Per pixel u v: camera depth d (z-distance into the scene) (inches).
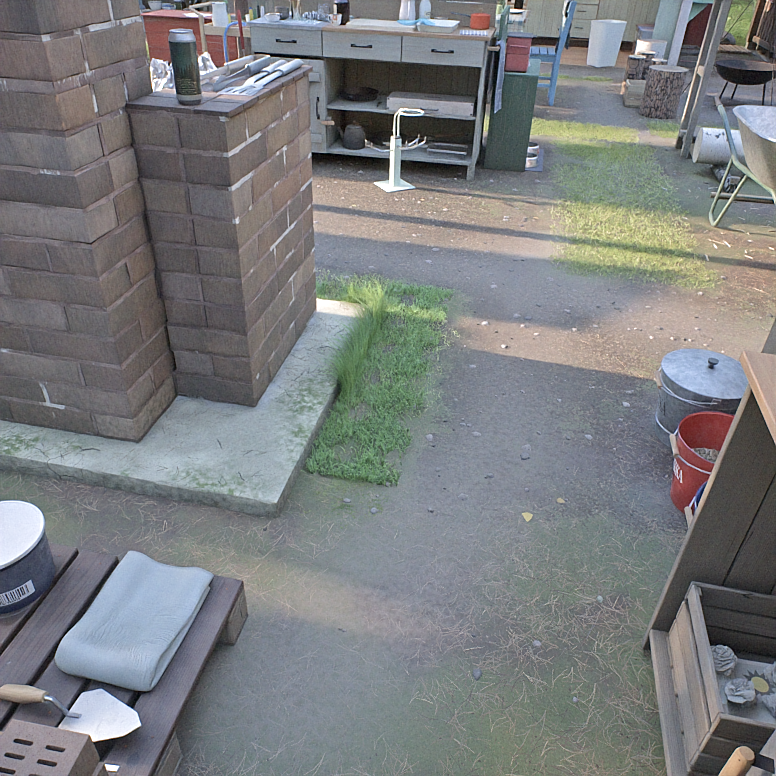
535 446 85.38
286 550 69.98
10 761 38.34
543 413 91.31
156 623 55.01
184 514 73.76
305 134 90.39
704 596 54.54
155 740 48.29
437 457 83.03
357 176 175.18
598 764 52.87
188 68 65.22
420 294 118.30
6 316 72.70
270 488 74.12
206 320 80.19
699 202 166.18
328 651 60.38
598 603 65.60
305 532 72.11
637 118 240.73
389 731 54.54
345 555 69.62
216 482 74.64
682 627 54.90
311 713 55.59
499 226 148.62
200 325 80.80
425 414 90.27
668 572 69.06
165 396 84.47
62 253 66.49
